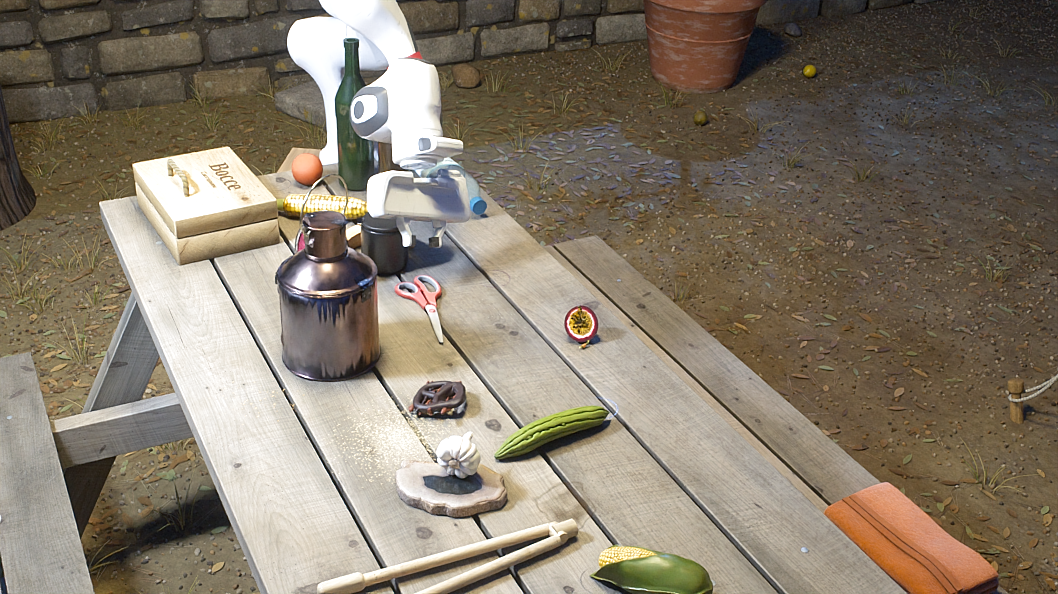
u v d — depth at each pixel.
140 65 4.627
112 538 2.606
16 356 2.406
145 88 4.690
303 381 1.838
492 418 1.773
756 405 2.350
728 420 2.304
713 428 1.771
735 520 1.596
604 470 1.677
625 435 1.749
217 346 1.913
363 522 1.568
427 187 2.052
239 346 1.915
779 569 1.518
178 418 2.376
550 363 1.905
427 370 1.876
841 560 1.537
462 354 1.933
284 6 4.808
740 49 4.995
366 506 1.594
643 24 5.588
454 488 1.604
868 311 3.546
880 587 1.497
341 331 1.801
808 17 6.024
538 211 4.054
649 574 1.431
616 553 1.459
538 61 5.345
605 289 2.721
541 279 2.136
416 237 2.257
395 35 2.177
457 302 2.057
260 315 1.998
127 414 2.321
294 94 4.695
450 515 1.580
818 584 1.498
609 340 1.970
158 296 2.039
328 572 1.485
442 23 5.124
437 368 1.881
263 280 2.098
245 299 2.041
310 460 1.673
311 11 4.868
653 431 1.759
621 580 1.449
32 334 3.292
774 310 3.542
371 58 2.538
